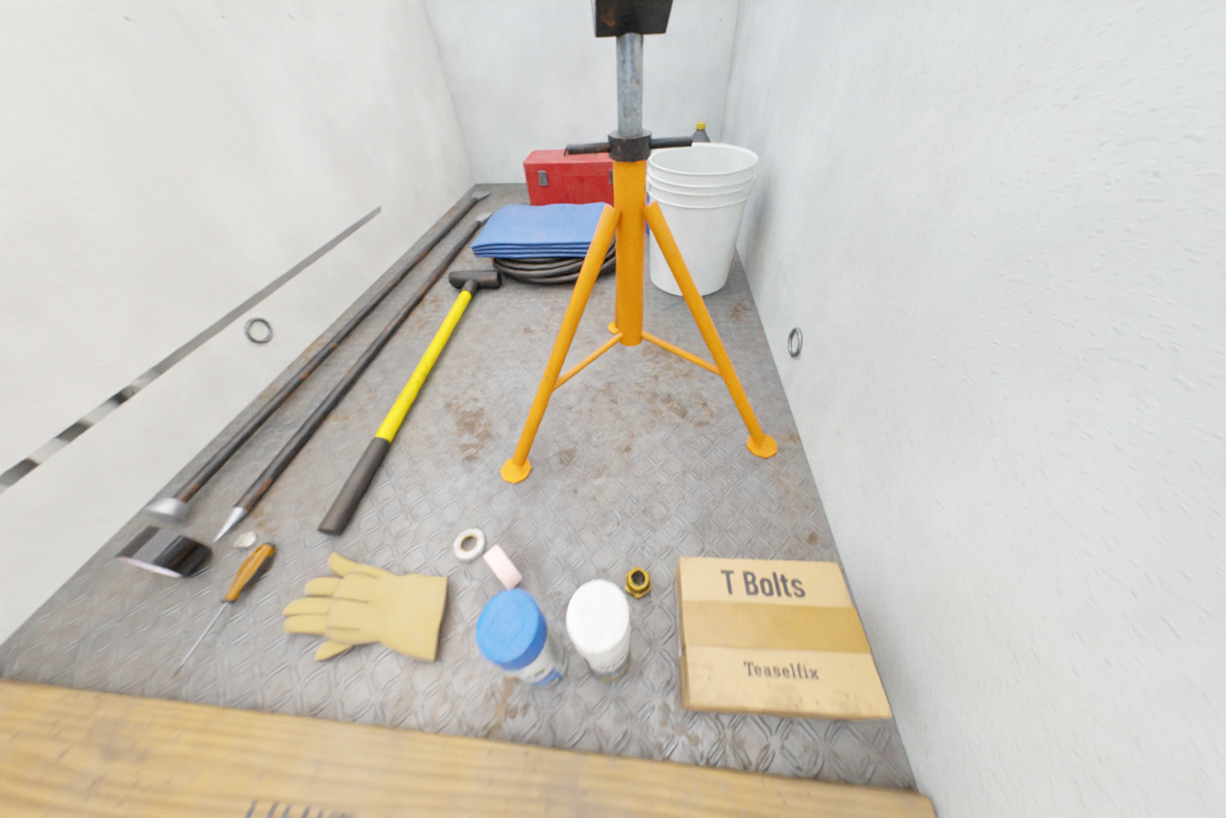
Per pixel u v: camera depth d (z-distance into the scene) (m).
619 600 0.377
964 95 0.401
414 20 1.517
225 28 0.851
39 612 0.606
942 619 0.408
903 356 0.483
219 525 0.701
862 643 0.444
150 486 0.747
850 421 0.601
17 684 0.509
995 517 0.351
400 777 0.431
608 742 0.471
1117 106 0.269
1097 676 0.270
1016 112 0.343
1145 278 0.251
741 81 1.425
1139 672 0.247
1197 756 0.221
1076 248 0.292
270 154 0.961
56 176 0.616
